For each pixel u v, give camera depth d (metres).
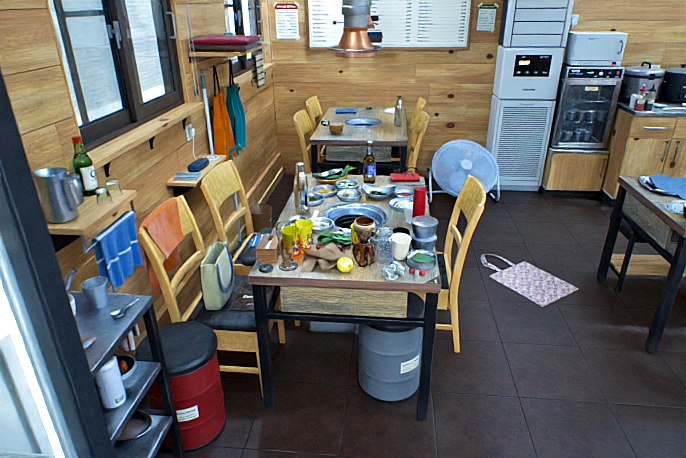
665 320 2.431
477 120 4.695
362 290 1.868
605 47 3.974
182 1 2.656
